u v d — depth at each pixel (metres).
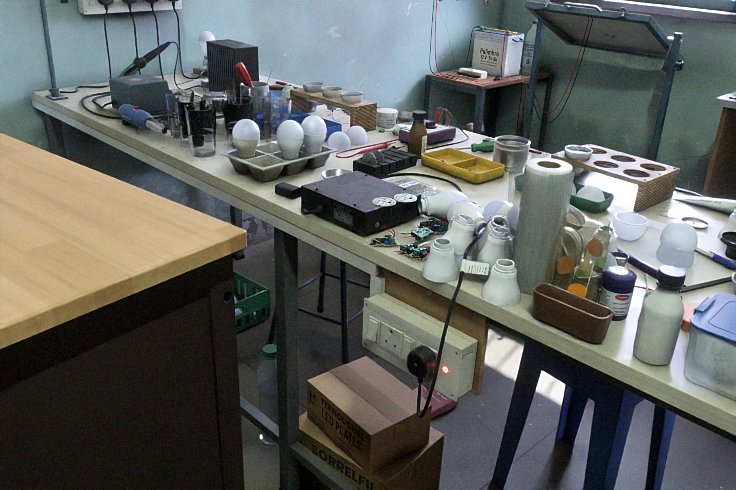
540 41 3.091
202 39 2.343
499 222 1.092
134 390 0.821
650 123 3.214
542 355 1.504
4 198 0.924
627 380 0.852
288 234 1.346
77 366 0.746
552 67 3.501
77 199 0.930
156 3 2.241
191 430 0.921
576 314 0.885
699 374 0.834
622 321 0.945
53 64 1.967
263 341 2.252
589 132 3.452
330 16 2.824
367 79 3.090
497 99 3.766
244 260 2.792
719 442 1.871
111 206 0.912
